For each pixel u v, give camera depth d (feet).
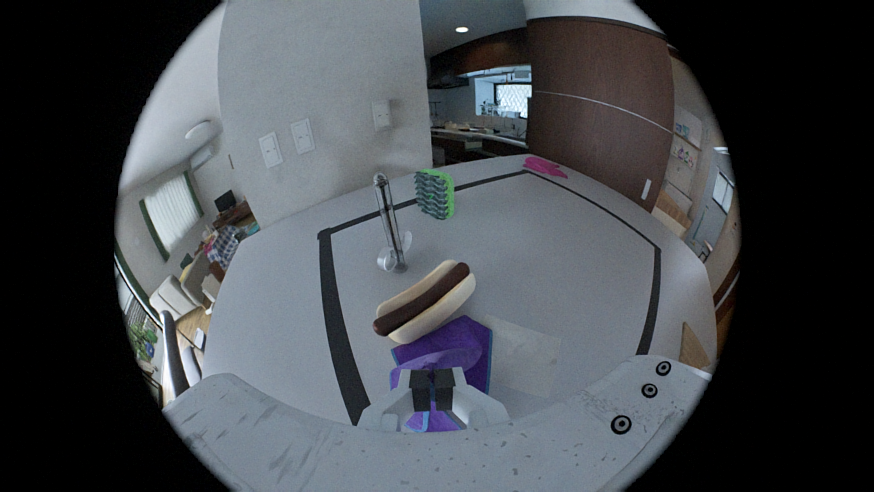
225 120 0.816
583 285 0.784
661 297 0.496
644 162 1.555
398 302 0.707
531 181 1.954
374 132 1.944
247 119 1.013
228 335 0.599
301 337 0.693
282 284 0.966
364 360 0.631
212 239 5.386
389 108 1.831
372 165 2.174
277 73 0.916
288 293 0.909
